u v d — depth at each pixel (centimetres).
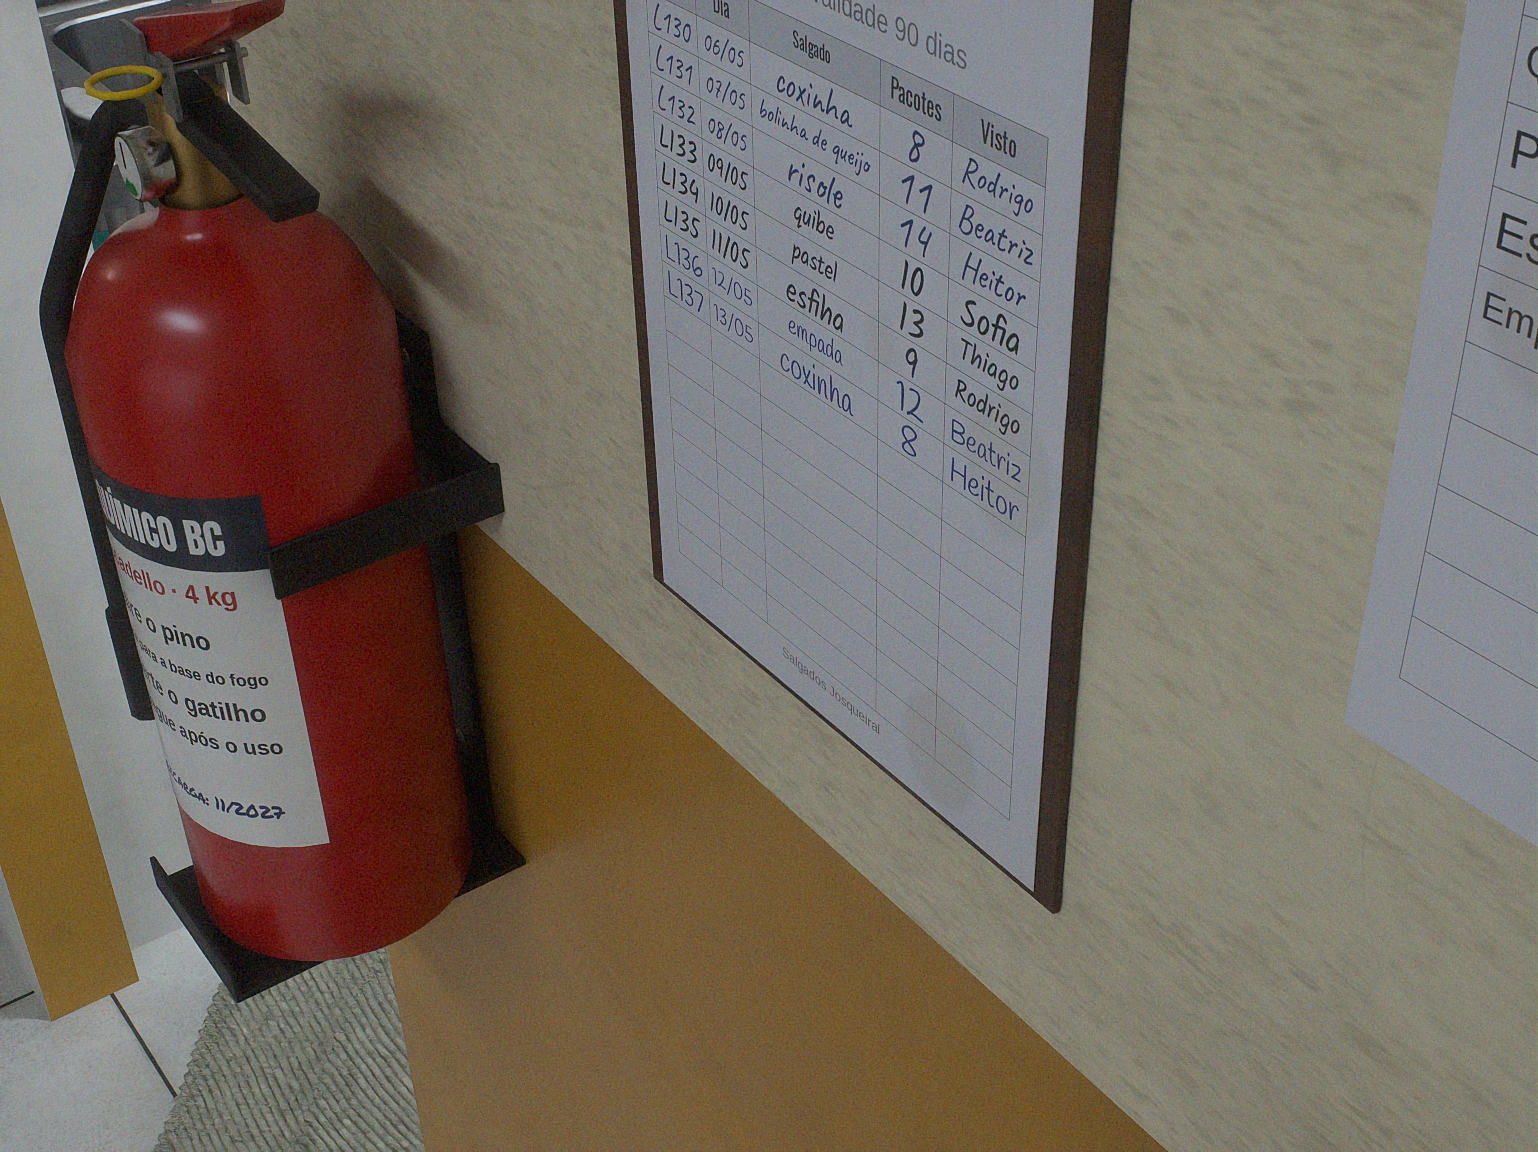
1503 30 39.6
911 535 63.0
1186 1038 61.2
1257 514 50.4
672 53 64.4
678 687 82.1
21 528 200.1
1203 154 47.5
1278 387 48.2
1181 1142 63.5
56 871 215.2
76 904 218.7
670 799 86.8
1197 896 58.2
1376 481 46.7
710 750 81.7
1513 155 40.4
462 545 96.3
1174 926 59.6
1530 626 44.2
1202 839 57.0
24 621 199.3
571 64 70.9
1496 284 41.9
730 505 72.0
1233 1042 59.3
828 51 57.5
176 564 85.8
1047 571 57.8
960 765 65.5
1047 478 56.3
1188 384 50.8
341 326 83.3
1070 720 59.8
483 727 103.1
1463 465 44.2
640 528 79.7
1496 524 44.0
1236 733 54.1
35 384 194.1
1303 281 46.4
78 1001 225.0
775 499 69.2
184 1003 225.8
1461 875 49.0
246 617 86.9
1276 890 55.1
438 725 96.8
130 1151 209.5
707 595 76.0
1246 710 53.4
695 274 68.2
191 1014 224.5
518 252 79.8
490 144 78.4
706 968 90.3
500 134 77.4
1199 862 57.5
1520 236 41.0
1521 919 47.9
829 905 77.9
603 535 82.8
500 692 99.3
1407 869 50.5
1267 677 52.3
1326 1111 56.8
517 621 94.0
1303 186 45.3
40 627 206.5
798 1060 85.6
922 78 54.5
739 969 87.3
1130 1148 66.1
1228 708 54.0
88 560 206.1
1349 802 51.4
